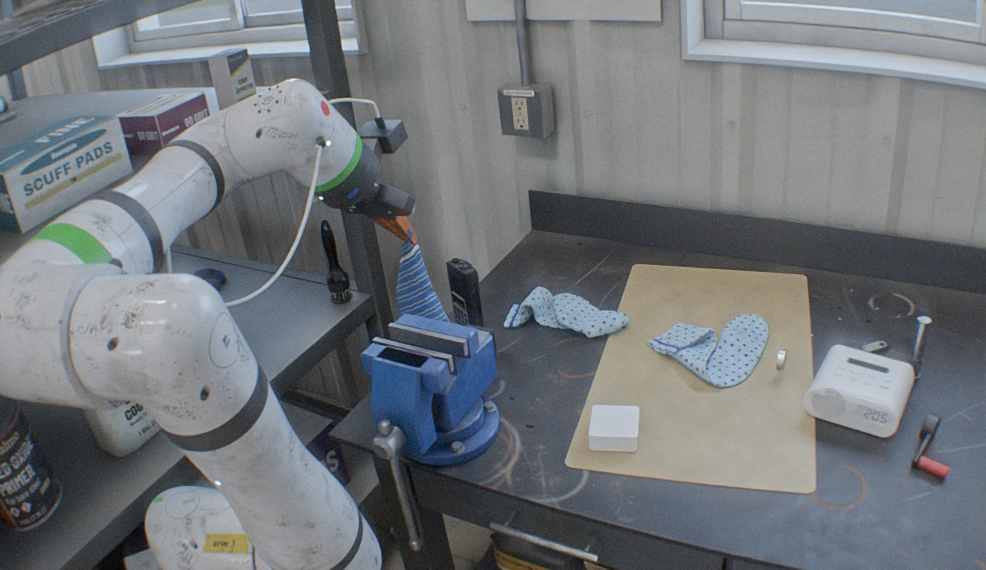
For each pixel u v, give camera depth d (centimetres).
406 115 178.0
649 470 99.3
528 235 168.4
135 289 52.0
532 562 137.0
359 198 99.5
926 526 81.6
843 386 100.1
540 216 167.9
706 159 147.3
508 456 105.3
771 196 144.1
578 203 161.5
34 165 94.7
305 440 162.0
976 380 104.5
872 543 81.4
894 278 134.1
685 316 132.2
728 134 140.7
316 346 149.1
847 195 136.1
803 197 140.9
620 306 137.6
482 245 183.3
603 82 149.5
